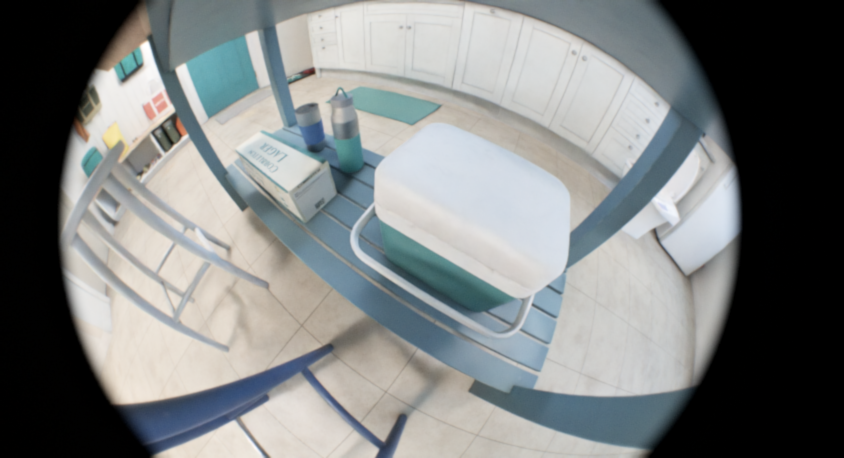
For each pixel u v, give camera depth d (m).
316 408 0.391
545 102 0.975
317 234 0.483
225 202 0.814
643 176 0.175
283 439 0.301
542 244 0.198
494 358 0.326
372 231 0.494
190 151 1.178
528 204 0.232
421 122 1.229
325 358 0.489
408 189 0.239
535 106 1.043
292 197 0.417
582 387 0.370
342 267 0.438
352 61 1.565
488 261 0.228
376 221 0.511
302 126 0.572
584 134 0.920
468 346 0.344
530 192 0.245
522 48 0.800
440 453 0.316
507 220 0.216
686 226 0.419
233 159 1.028
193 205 0.800
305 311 0.567
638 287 0.563
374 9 1.035
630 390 0.265
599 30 0.071
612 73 0.510
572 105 0.856
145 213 0.187
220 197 0.834
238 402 0.114
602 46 0.112
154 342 0.336
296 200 0.433
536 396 0.204
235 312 0.528
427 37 1.083
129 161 0.752
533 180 0.260
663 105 0.327
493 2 0.164
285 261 0.661
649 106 0.423
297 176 0.426
